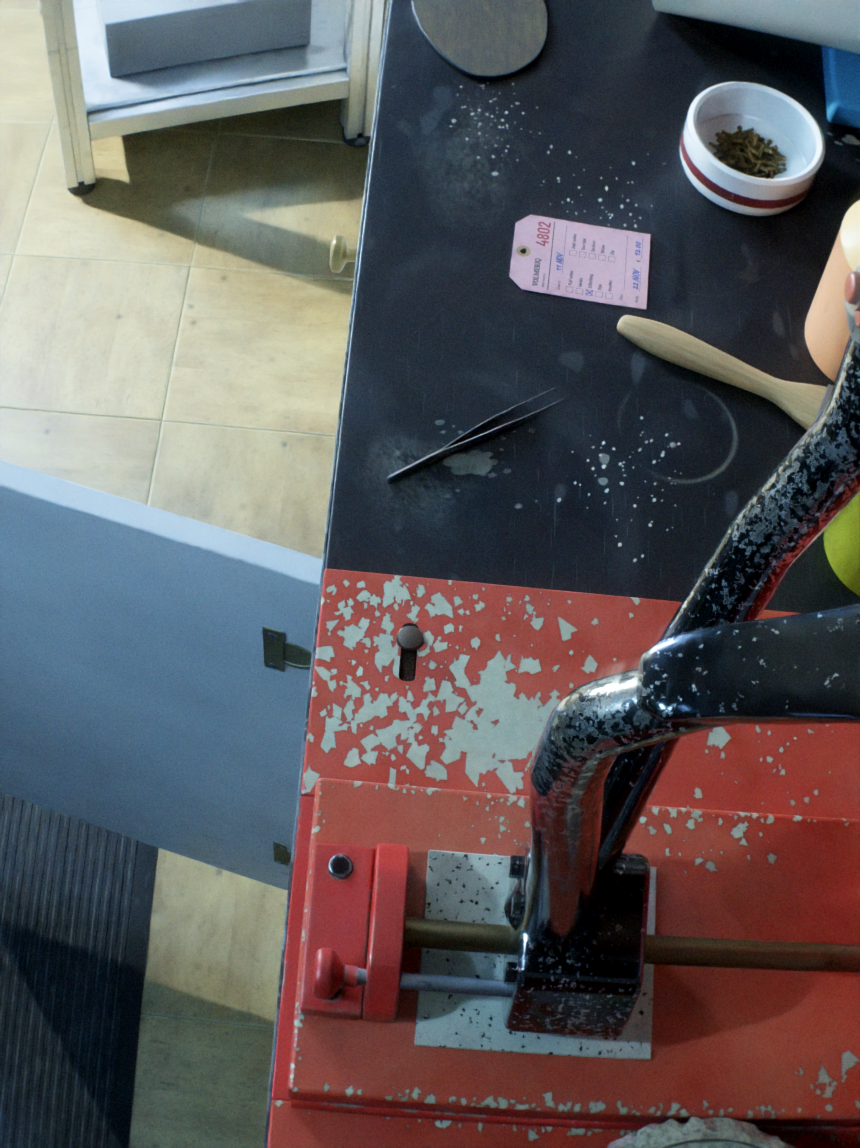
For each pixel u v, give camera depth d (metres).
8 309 1.963
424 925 0.712
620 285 0.975
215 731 1.182
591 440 0.923
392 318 0.953
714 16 1.054
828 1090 0.720
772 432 0.935
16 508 0.944
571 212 1.001
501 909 0.750
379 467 0.905
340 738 0.822
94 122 1.935
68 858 1.646
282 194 2.074
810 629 0.428
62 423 1.892
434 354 0.943
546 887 0.595
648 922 0.752
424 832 0.768
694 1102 0.715
